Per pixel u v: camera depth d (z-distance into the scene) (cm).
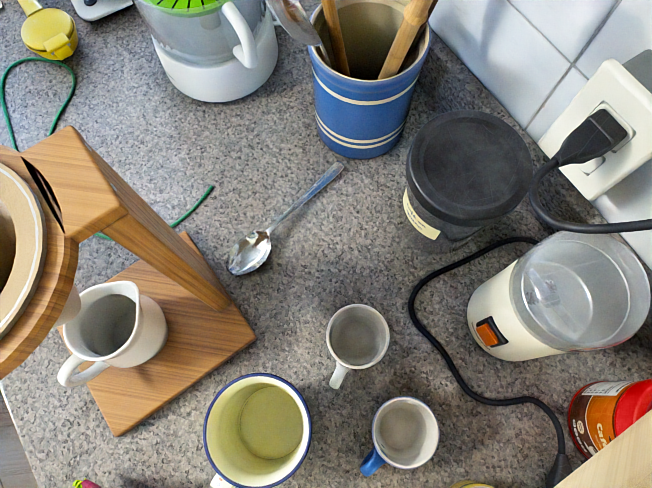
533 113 46.8
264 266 52.0
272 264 52.0
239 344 47.7
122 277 50.2
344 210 53.9
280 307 50.5
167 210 54.4
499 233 52.7
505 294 37.8
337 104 46.4
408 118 57.7
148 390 46.4
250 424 46.1
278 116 58.1
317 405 47.2
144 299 43.8
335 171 55.2
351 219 53.6
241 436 45.5
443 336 49.1
